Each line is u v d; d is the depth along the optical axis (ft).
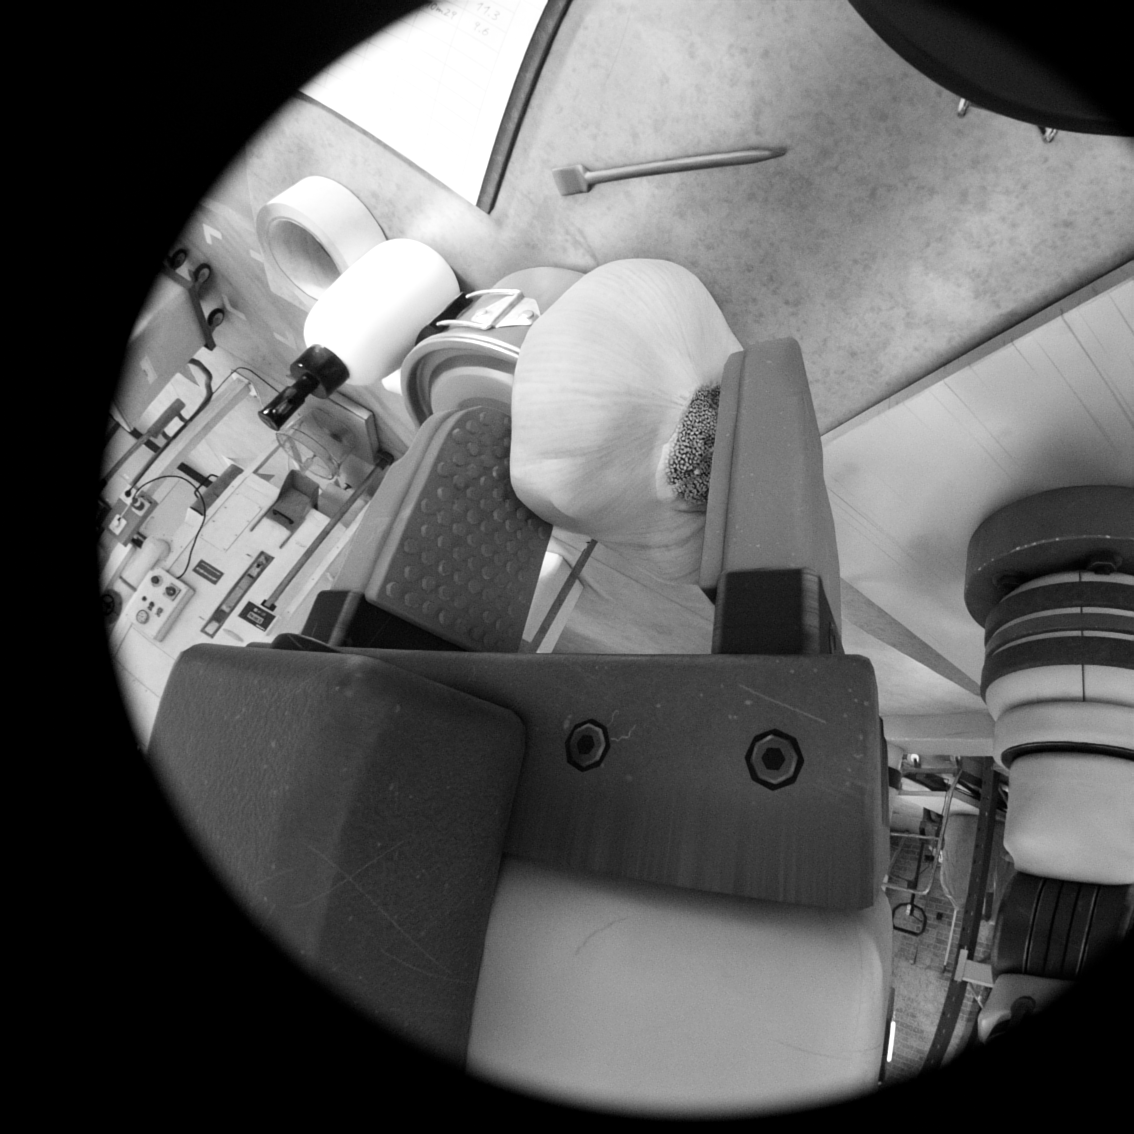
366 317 1.095
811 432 0.247
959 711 9.368
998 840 10.572
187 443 7.850
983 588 1.286
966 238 0.848
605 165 0.961
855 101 0.738
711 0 0.675
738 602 0.184
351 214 1.187
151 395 6.200
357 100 0.949
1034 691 1.000
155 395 6.293
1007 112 0.293
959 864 10.640
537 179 1.028
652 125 0.871
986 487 1.211
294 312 6.430
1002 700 1.082
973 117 0.694
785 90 0.759
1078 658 0.939
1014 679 1.044
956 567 1.493
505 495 0.369
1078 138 0.652
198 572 7.360
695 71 0.775
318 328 1.066
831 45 0.682
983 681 1.147
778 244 0.983
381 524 0.289
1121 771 0.849
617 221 1.055
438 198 1.138
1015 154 0.713
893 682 9.299
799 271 1.014
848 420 1.279
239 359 8.073
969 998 15.013
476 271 1.291
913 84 0.689
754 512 0.205
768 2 0.656
